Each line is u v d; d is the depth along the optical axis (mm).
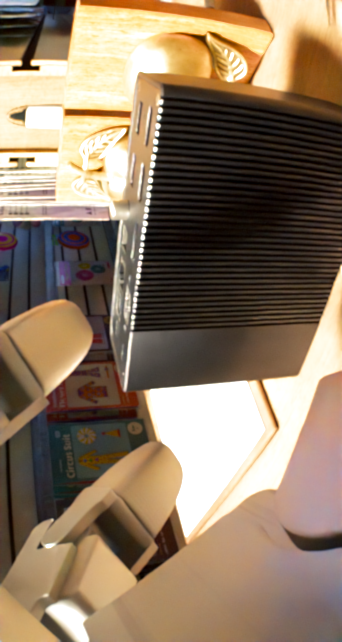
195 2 338
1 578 1187
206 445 344
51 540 114
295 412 230
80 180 312
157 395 484
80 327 138
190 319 187
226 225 164
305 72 201
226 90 138
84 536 115
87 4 195
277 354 212
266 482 260
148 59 218
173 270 171
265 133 148
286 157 155
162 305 179
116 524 127
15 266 2522
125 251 194
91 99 260
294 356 217
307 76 200
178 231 161
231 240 170
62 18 1789
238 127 143
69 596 90
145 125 153
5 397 124
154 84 138
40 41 640
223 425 312
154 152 143
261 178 156
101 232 2966
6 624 57
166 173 147
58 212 585
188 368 203
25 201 547
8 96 460
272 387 254
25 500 1432
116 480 134
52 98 476
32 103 473
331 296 199
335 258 186
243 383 280
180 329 189
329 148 154
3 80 446
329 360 201
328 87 185
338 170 161
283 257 179
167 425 450
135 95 167
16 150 502
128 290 189
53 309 133
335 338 197
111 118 283
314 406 51
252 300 190
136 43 223
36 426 1689
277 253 177
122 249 199
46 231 2878
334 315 197
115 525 128
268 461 258
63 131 284
